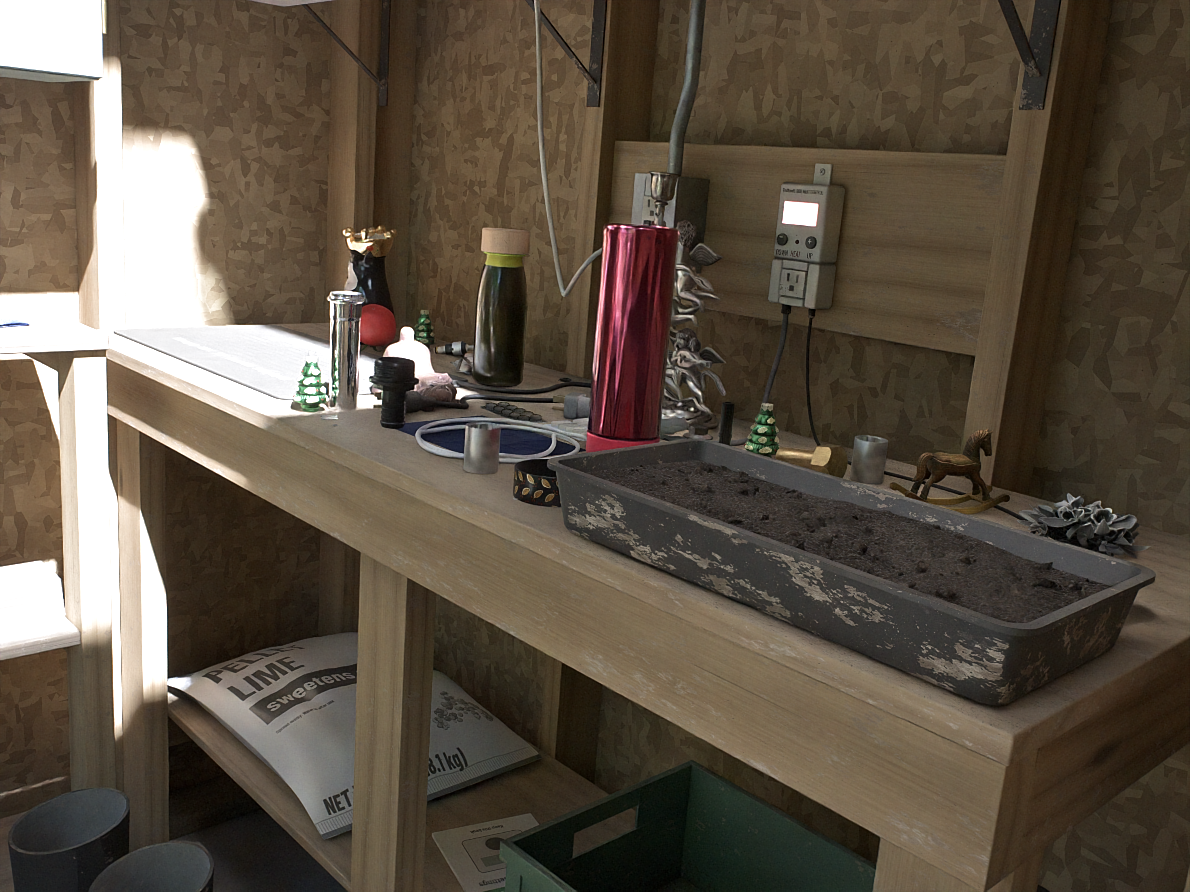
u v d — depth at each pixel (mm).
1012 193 1065
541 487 916
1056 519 859
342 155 1877
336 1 1845
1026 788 632
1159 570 878
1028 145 1049
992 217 1107
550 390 1419
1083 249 1109
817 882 1238
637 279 932
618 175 1488
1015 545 754
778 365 1292
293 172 1876
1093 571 716
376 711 1179
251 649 2019
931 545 750
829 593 670
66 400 1375
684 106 1357
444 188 1889
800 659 679
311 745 1527
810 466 1078
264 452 1230
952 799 633
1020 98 1047
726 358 1465
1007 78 1149
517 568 912
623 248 930
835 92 1303
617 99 1475
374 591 1158
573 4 1613
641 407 957
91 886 1214
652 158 1439
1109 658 693
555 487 916
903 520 802
